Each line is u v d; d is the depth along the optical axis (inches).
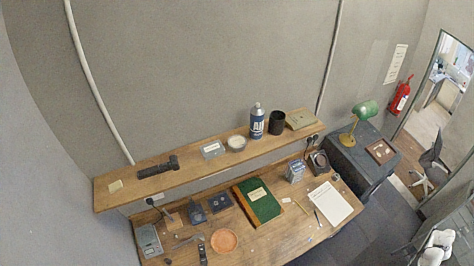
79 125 24.15
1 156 9.40
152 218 45.77
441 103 149.10
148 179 31.60
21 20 10.11
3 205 7.98
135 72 24.19
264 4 25.55
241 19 25.93
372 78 52.84
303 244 41.41
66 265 14.32
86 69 19.51
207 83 30.90
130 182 30.97
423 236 45.82
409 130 119.99
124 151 30.61
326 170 54.09
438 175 69.14
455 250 37.29
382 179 53.50
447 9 33.69
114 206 27.65
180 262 38.36
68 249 16.44
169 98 29.50
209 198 49.71
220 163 34.26
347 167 53.33
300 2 27.34
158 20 21.10
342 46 38.17
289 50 33.35
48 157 19.34
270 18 27.58
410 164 97.30
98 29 17.84
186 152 35.97
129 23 19.52
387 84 61.08
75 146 25.71
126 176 31.80
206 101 33.11
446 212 47.67
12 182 10.46
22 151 13.51
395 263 58.71
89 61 19.70
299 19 29.62
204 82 30.53
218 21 24.78
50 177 18.61
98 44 19.05
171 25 22.36
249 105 38.11
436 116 135.46
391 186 87.85
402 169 95.17
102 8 16.43
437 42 45.14
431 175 70.45
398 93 65.86
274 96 39.46
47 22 13.03
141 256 38.31
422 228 62.04
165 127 32.65
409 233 67.26
